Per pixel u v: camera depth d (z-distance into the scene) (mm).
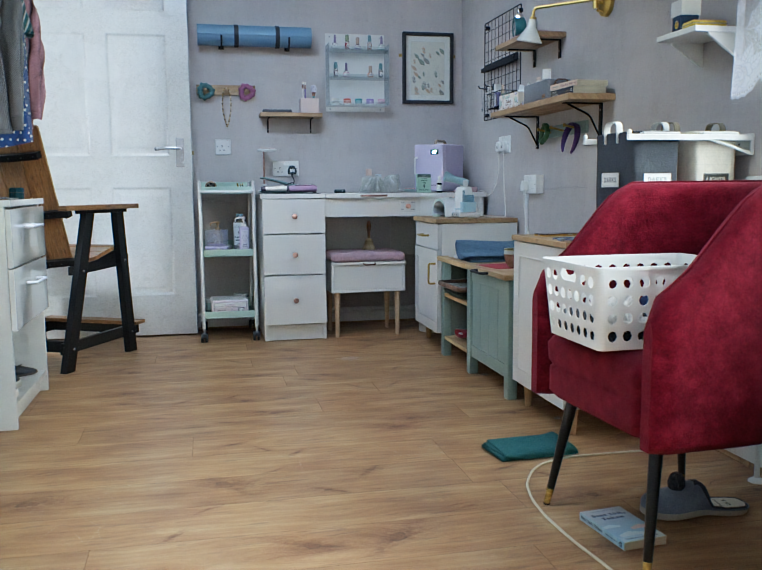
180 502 2056
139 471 2283
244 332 4463
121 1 4133
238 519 1948
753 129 2249
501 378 3353
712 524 1899
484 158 4393
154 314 4346
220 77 4439
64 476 2248
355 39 4566
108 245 3872
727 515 1943
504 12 4038
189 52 4390
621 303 1640
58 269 4229
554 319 1876
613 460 2345
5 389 2657
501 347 3086
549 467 2291
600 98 2971
